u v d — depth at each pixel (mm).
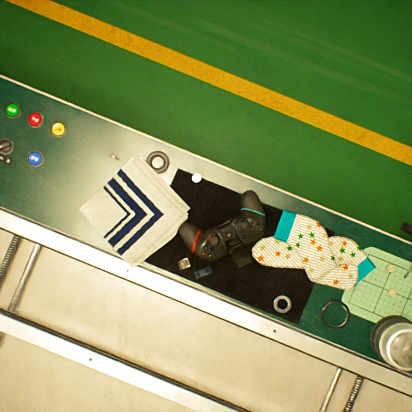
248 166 2504
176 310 1707
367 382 1704
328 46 2511
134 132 1600
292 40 2512
